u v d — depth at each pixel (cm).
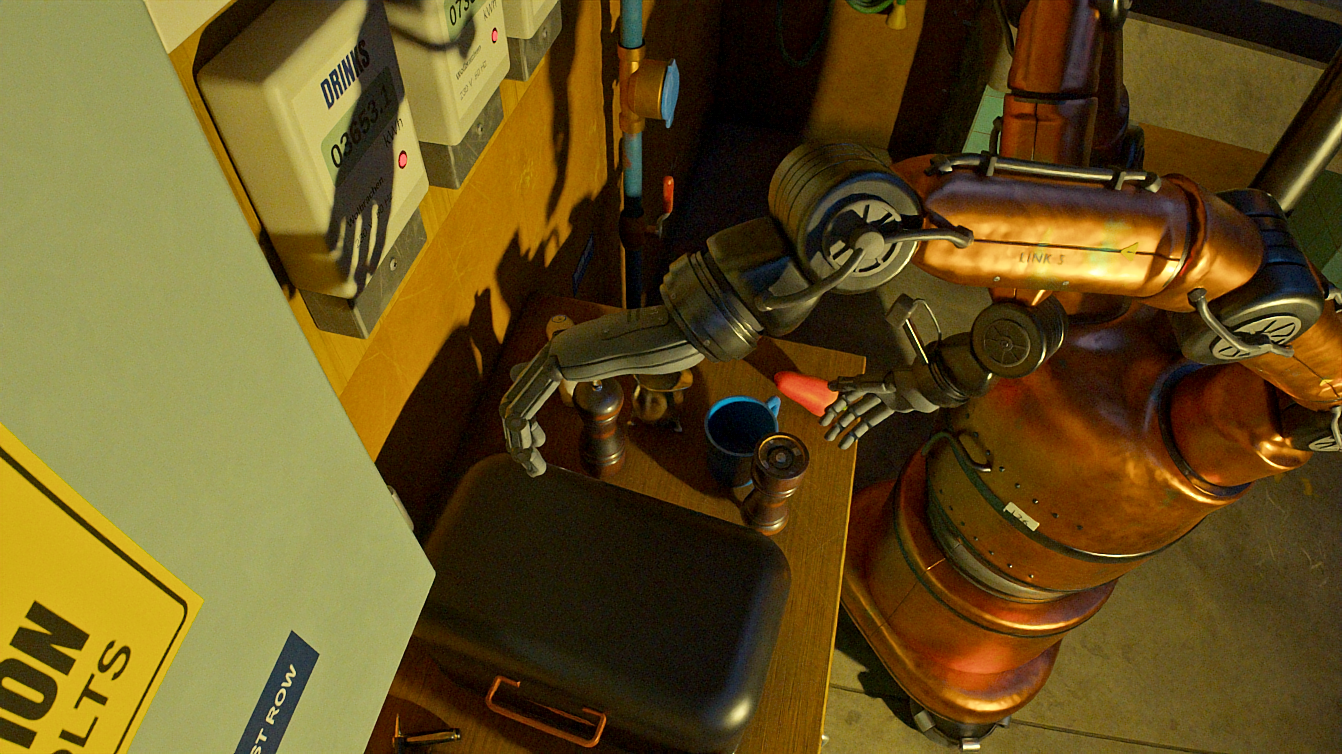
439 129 59.3
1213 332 46.3
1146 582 170.8
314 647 38.3
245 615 31.7
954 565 118.5
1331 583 171.0
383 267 55.1
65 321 20.1
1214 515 181.8
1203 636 163.0
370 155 47.8
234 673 31.5
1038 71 55.1
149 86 21.3
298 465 34.1
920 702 135.0
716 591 65.5
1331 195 201.5
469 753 72.5
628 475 91.7
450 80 56.4
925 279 225.7
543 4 71.2
